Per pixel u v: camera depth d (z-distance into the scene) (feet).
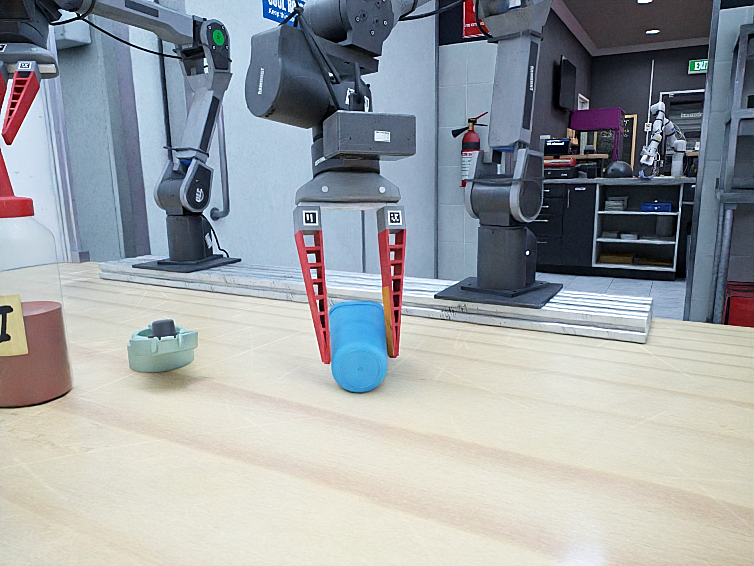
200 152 3.315
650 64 28.175
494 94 2.335
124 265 3.429
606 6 21.321
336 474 1.211
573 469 1.214
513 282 2.372
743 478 1.168
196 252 3.331
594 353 1.965
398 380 1.745
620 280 16.832
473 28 11.225
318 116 1.610
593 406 1.531
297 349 2.068
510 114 2.281
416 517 1.056
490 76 11.253
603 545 0.969
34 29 2.397
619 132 24.162
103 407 1.582
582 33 25.178
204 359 1.975
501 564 0.927
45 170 4.126
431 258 12.214
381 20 1.661
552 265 18.147
